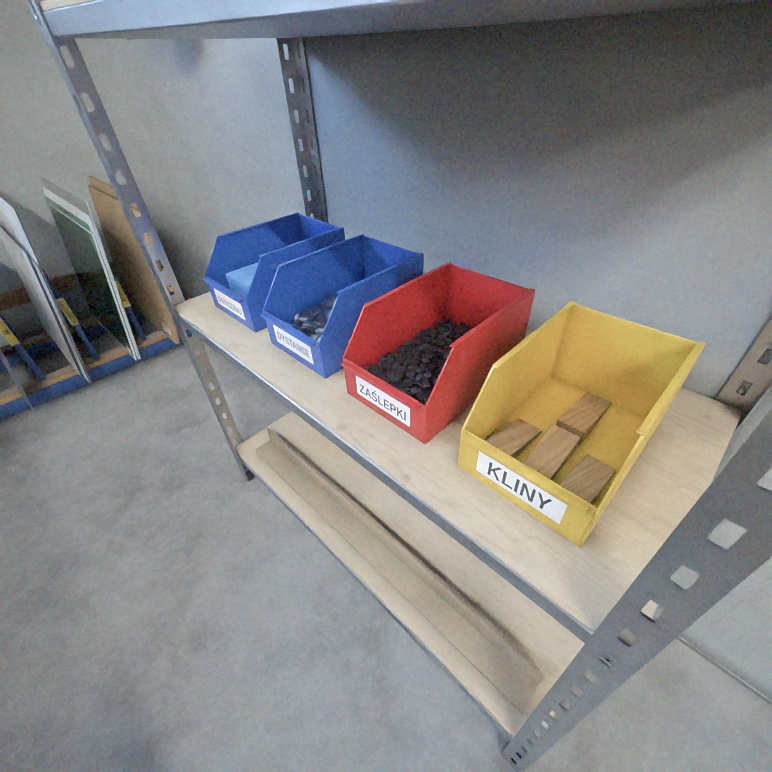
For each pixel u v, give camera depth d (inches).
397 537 34.34
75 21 18.38
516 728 24.72
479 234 27.14
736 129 16.65
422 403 20.37
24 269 53.92
